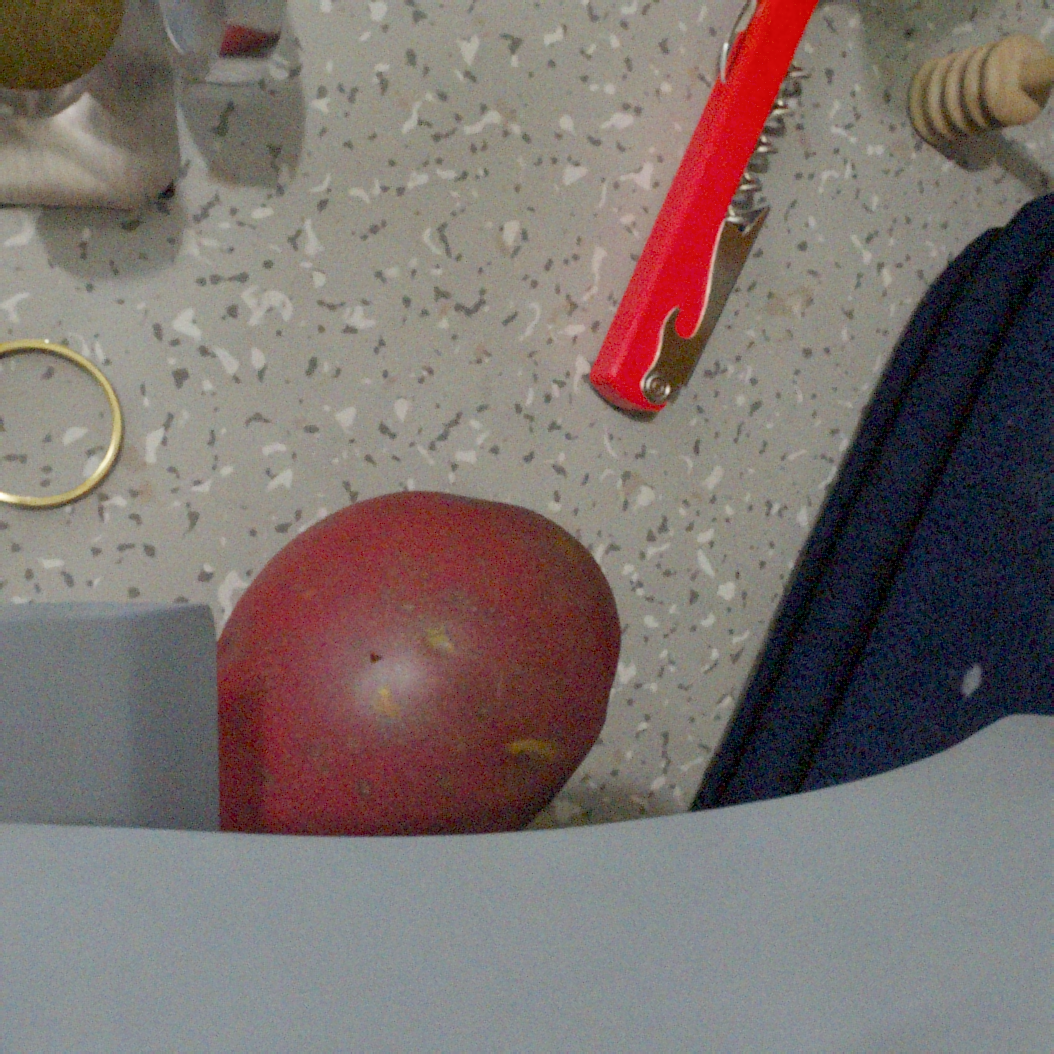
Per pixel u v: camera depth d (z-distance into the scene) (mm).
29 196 251
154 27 260
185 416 271
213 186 270
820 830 56
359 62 283
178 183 267
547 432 311
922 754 308
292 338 280
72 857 53
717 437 334
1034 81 332
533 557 240
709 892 50
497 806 235
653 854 53
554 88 305
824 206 345
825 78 342
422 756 225
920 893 51
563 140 307
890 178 354
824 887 51
